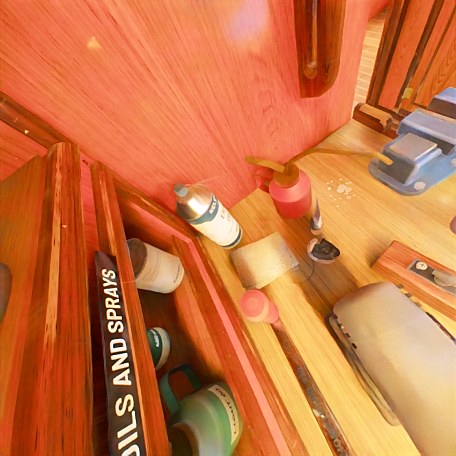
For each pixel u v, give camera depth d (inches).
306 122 15.70
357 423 10.20
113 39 7.85
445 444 4.45
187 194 11.76
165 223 13.65
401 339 5.17
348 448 9.23
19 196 7.45
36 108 8.22
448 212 12.34
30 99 7.98
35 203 6.70
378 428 9.90
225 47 9.70
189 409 9.07
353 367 9.99
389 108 50.98
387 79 47.23
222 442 8.51
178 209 12.33
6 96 6.83
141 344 5.16
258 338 13.34
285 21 10.14
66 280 4.51
